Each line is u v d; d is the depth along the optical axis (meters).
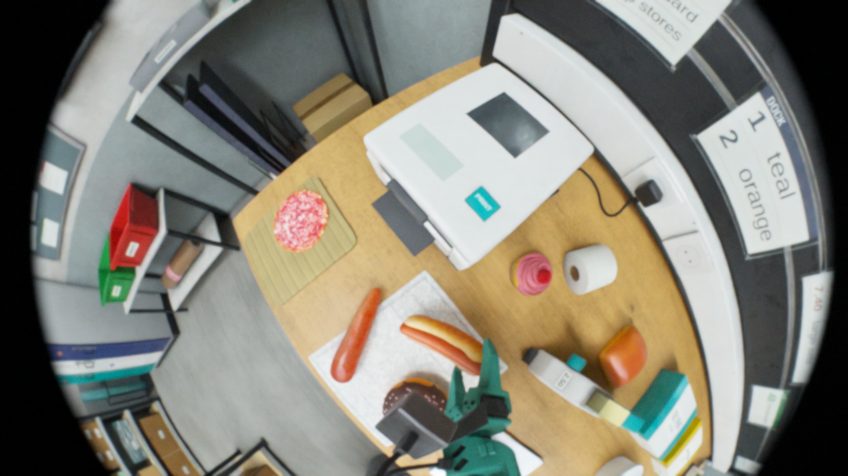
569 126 0.244
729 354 0.167
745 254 0.136
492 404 0.178
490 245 0.217
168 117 0.517
